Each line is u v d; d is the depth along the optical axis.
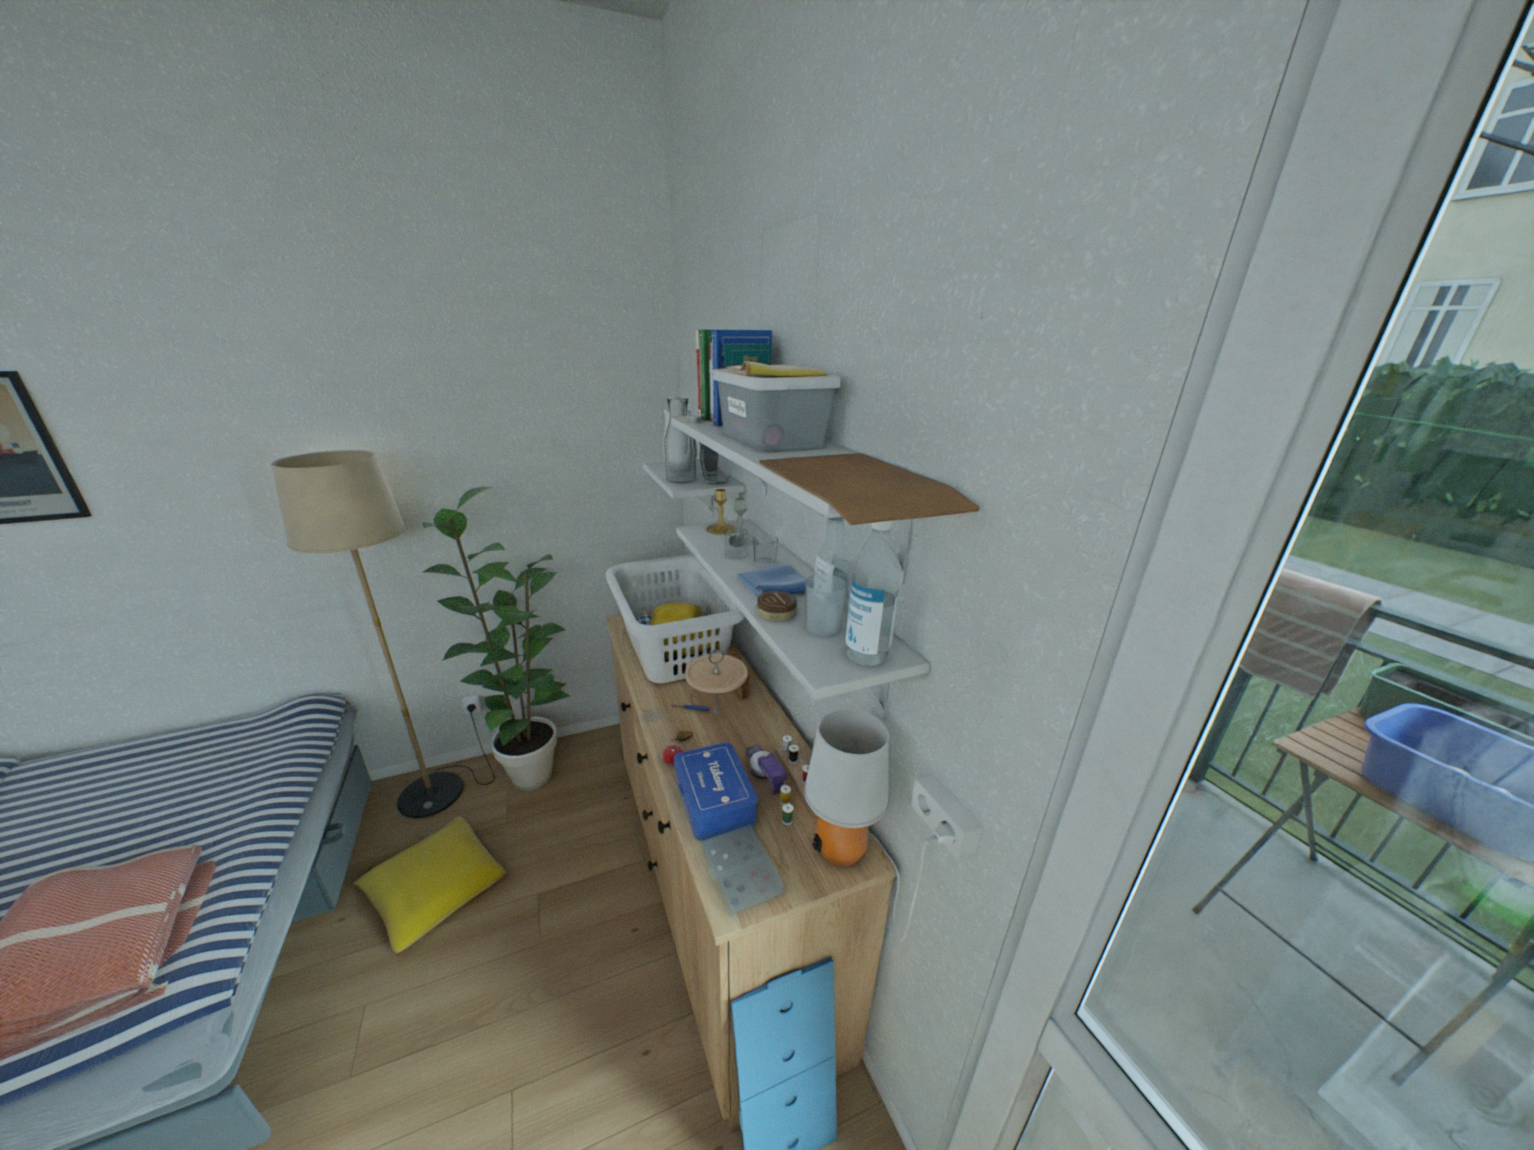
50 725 1.983
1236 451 0.515
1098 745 0.696
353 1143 1.395
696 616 1.923
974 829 0.945
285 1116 1.442
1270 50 0.466
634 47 1.832
